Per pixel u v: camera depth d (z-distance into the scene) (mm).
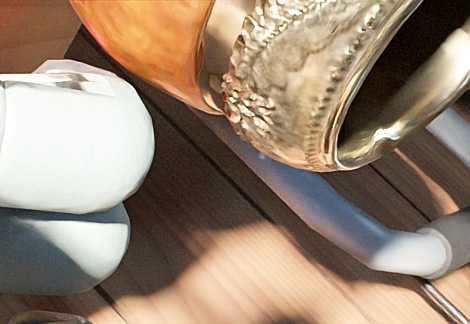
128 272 689
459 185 1021
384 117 221
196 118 870
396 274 848
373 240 599
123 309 661
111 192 112
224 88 189
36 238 122
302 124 184
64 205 112
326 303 773
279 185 608
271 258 779
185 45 186
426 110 223
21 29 323
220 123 621
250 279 748
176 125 848
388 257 600
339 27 170
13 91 106
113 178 111
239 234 781
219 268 740
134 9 186
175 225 751
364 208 899
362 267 831
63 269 125
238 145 618
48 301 634
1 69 330
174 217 757
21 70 338
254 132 193
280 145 192
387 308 807
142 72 201
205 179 812
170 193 776
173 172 797
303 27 171
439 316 835
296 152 193
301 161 197
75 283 127
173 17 183
